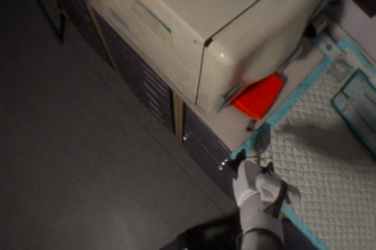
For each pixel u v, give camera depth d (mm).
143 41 829
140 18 713
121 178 1764
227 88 675
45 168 1762
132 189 1752
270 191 547
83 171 1766
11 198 1711
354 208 868
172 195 1750
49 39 1955
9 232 1661
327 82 959
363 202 873
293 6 574
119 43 1107
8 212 1690
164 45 722
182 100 1017
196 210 1735
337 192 879
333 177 889
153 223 1712
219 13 554
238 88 739
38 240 1661
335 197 876
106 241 1679
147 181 1764
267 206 544
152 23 674
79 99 1863
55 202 1718
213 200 1749
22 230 1669
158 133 1828
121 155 1794
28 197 1717
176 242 1496
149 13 643
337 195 877
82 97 1867
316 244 847
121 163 1783
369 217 862
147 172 1776
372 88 954
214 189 1764
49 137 1805
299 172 891
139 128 1832
